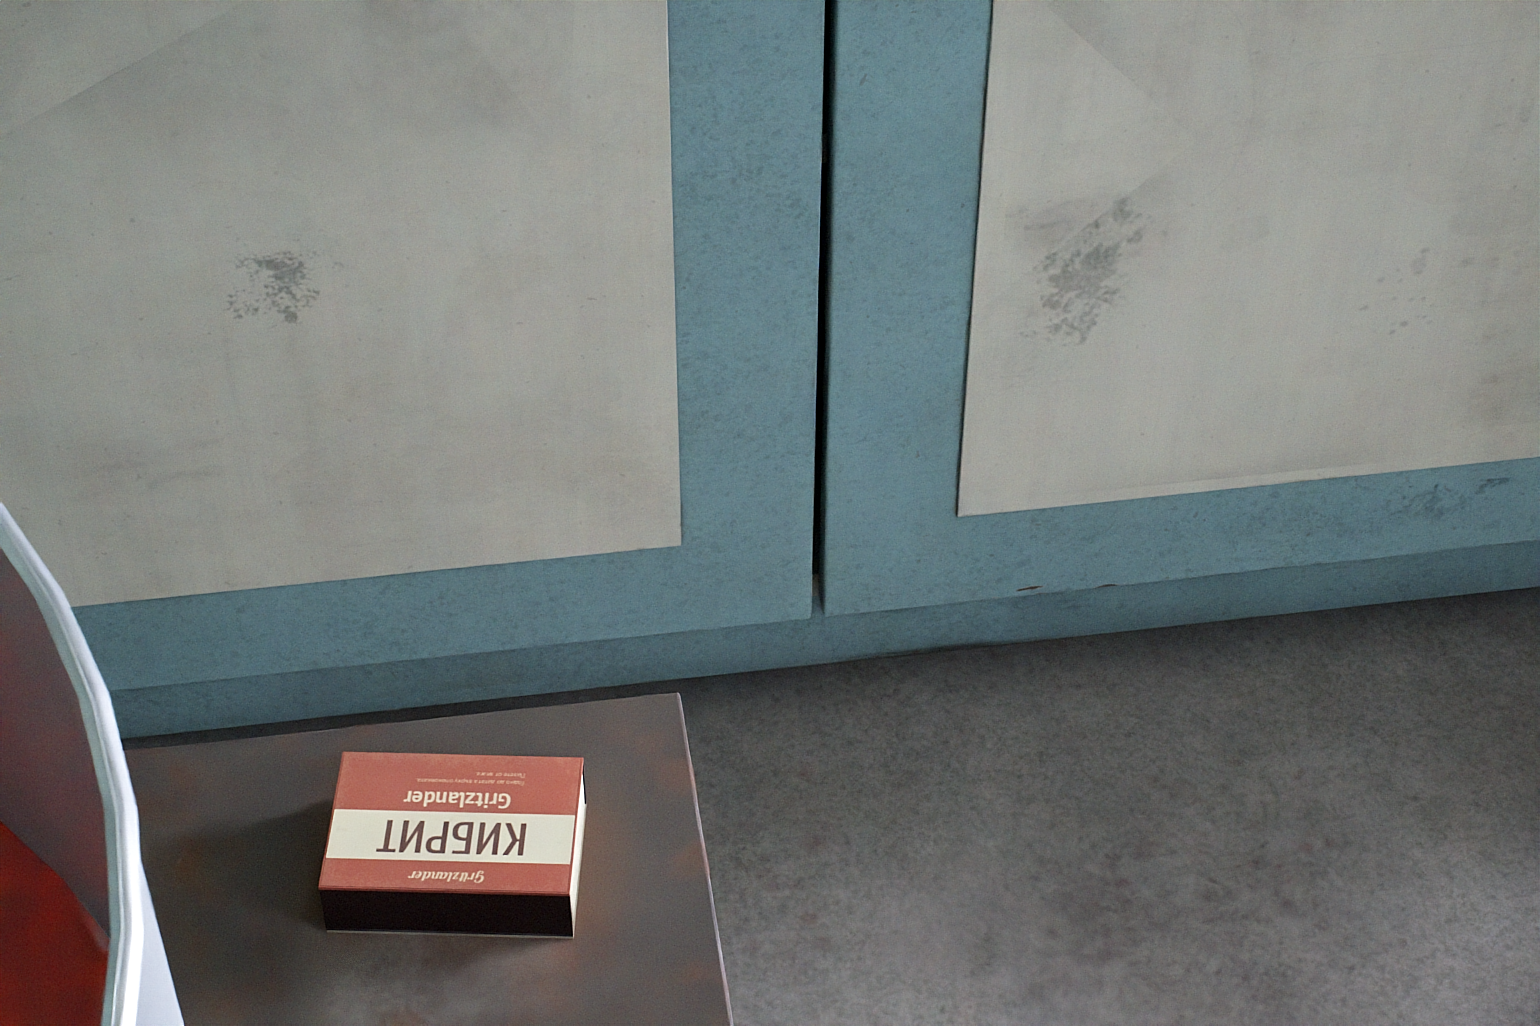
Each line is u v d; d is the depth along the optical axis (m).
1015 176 1.281
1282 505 1.474
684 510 1.410
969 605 1.556
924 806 1.501
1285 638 1.589
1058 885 1.464
